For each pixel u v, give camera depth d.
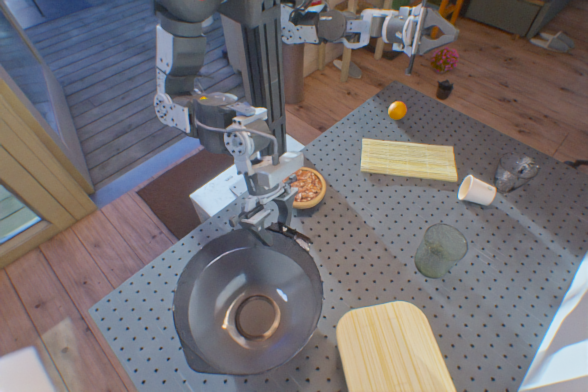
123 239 1.579
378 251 0.723
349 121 0.977
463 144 0.919
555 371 0.501
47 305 1.393
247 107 0.520
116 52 2.575
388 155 0.884
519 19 2.540
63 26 2.829
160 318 0.639
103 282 1.451
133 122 2.081
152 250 1.544
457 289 0.672
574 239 0.740
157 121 2.085
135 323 0.634
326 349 0.605
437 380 0.510
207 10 0.533
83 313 1.371
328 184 0.835
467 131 0.955
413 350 0.535
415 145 0.904
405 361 0.526
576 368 0.459
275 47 0.722
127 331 0.625
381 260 0.710
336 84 2.307
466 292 0.668
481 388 0.568
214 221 0.771
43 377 0.200
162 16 0.541
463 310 0.646
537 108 2.148
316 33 0.809
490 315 0.645
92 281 1.454
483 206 0.793
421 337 0.547
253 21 0.603
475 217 0.775
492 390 0.566
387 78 2.349
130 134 2.015
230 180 1.182
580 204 0.797
